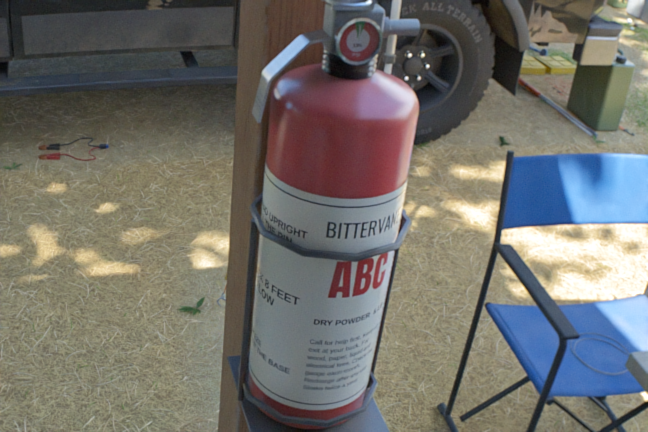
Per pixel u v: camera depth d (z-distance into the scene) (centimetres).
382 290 62.7
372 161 54.1
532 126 424.1
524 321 208.4
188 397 250.9
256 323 67.6
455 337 273.9
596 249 320.9
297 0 59.3
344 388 66.7
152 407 247.3
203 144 399.6
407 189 361.9
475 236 328.5
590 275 304.8
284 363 65.9
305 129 54.0
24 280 303.2
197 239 326.4
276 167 57.9
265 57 61.8
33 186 364.8
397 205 58.0
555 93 462.9
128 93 455.9
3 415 244.5
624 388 187.1
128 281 302.4
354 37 51.8
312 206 56.7
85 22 340.6
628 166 198.0
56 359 265.8
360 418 70.9
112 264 311.8
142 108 437.3
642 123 431.9
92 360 265.0
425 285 299.5
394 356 265.7
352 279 59.8
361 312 62.1
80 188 362.7
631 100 461.2
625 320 208.9
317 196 56.1
